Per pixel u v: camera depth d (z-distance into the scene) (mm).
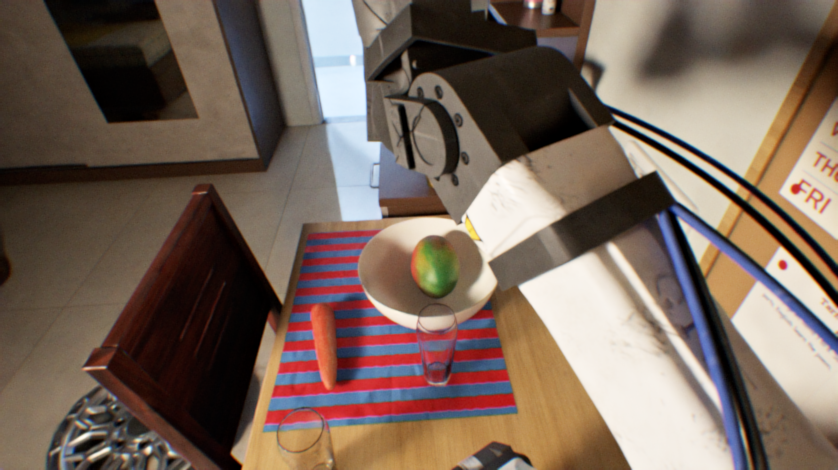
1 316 1786
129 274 1955
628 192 168
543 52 204
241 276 912
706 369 151
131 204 2386
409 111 202
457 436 596
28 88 2280
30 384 1535
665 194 170
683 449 151
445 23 212
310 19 3767
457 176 200
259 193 2430
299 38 2722
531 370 671
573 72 200
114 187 2528
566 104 195
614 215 165
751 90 444
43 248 2117
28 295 1874
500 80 187
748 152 453
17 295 1876
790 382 400
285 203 2346
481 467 426
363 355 701
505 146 172
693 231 548
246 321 903
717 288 495
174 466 1165
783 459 143
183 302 705
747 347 161
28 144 2476
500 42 223
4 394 1508
